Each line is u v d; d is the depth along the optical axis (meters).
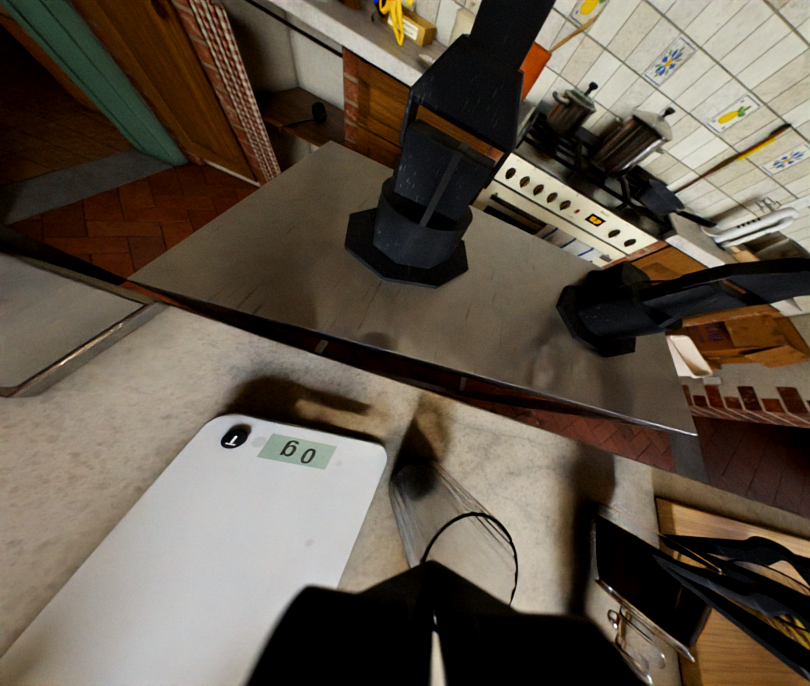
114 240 0.955
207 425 0.150
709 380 1.600
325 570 0.140
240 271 0.208
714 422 1.885
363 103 0.728
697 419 1.821
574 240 0.913
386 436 0.200
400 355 0.231
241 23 0.762
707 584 0.144
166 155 1.149
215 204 1.185
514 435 0.243
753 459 1.848
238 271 0.207
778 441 2.107
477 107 0.137
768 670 0.210
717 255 0.861
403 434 0.206
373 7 0.722
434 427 0.218
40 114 1.074
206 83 0.819
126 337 0.169
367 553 0.163
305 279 0.227
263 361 0.192
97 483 0.135
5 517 0.120
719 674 0.193
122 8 0.687
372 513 0.174
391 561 0.165
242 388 0.179
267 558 0.134
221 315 0.252
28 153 0.985
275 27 0.852
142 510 0.126
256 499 0.143
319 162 0.308
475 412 0.239
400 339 0.234
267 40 0.854
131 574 0.116
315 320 0.212
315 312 0.215
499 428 0.241
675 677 0.196
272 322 0.221
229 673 0.113
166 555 0.122
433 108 0.144
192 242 0.204
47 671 0.098
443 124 0.716
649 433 1.561
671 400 0.349
